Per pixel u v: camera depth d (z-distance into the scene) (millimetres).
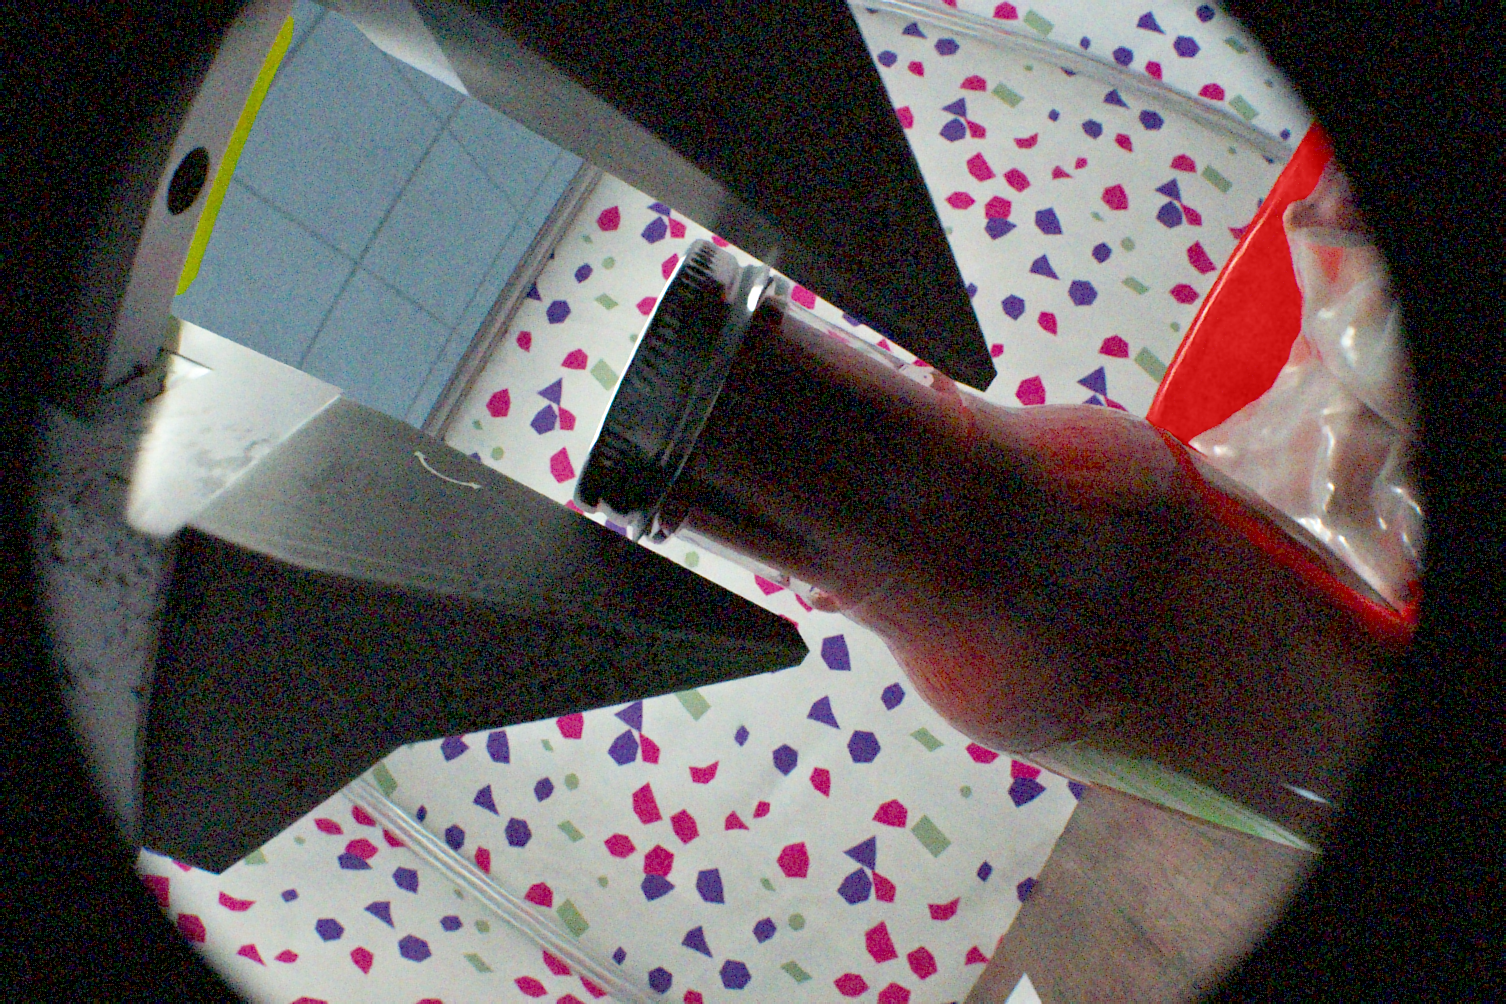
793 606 593
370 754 50
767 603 598
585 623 54
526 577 55
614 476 67
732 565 610
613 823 583
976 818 532
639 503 70
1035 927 469
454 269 2485
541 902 580
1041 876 508
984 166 644
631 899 567
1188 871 339
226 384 55
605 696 60
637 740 594
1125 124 627
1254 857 290
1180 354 415
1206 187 599
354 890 496
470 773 615
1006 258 621
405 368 2499
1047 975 413
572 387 675
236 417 51
